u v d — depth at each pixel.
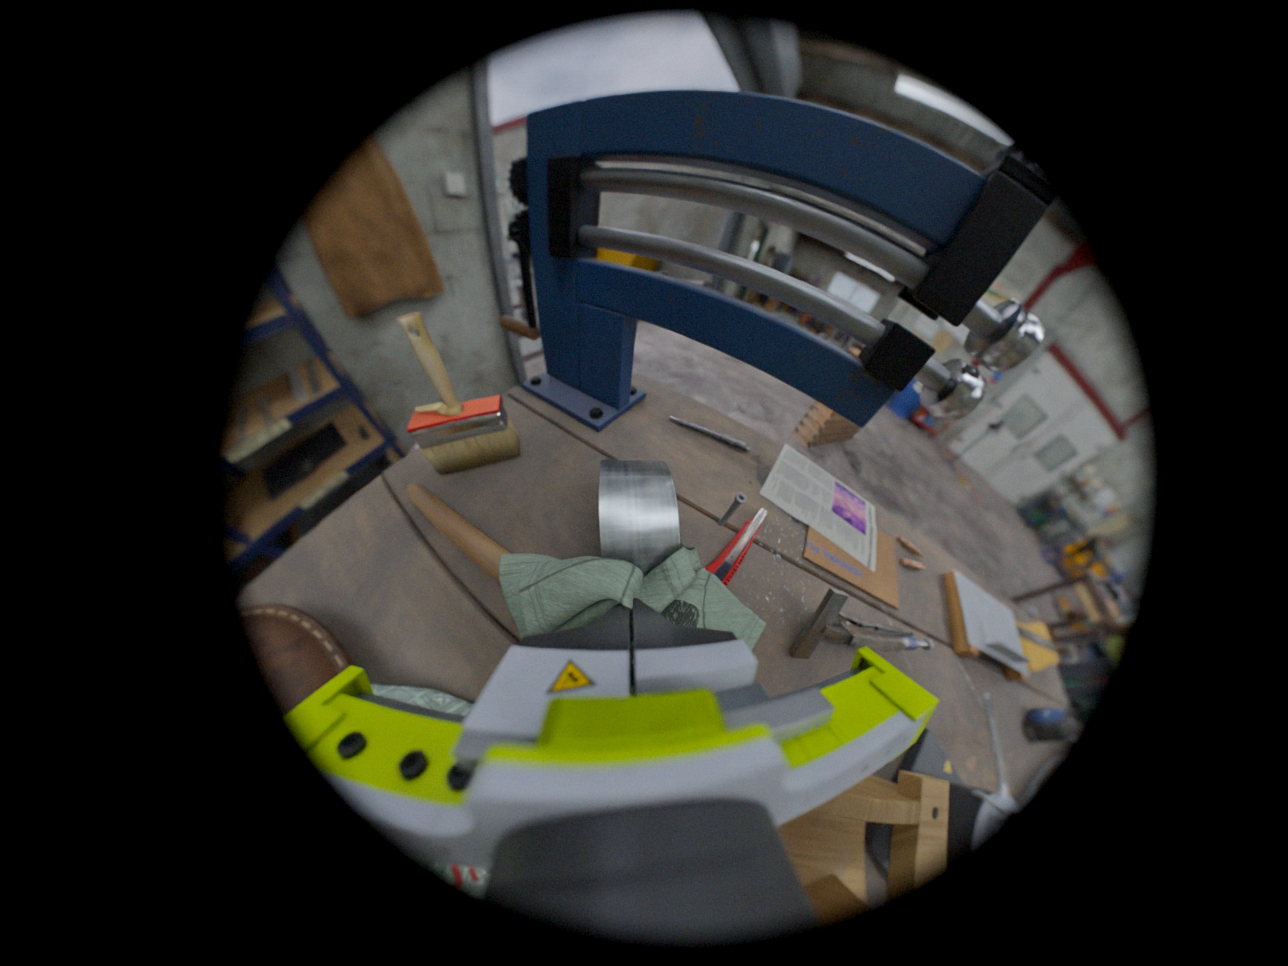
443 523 0.162
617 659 0.058
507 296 1.087
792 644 0.200
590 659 0.056
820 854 0.073
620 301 0.215
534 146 0.116
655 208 3.465
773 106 0.066
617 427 0.328
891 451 2.546
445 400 0.166
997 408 2.847
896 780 0.114
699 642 0.072
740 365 2.765
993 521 2.479
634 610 0.101
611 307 0.224
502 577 0.150
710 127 0.086
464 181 0.541
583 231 0.175
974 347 0.109
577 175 0.132
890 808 0.054
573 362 0.306
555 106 0.088
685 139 0.096
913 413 3.734
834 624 0.192
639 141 0.103
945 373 0.130
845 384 0.176
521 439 0.274
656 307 0.205
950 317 0.099
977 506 2.563
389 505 0.171
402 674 0.102
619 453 0.299
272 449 0.373
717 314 0.187
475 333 1.095
